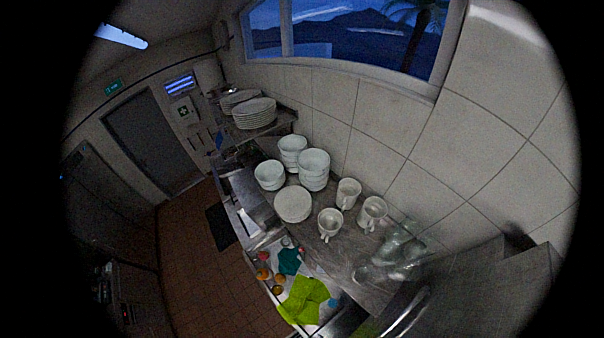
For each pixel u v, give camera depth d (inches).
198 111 69.24
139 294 19.99
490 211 7.35
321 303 27.61
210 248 61.44
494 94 4.57
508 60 2.73
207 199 84.10
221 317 37.21
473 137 7.11
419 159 12.05
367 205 18.70
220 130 73.43
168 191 77.68
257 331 36.15
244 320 38.86
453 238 11.67
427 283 11.84
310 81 17.96
